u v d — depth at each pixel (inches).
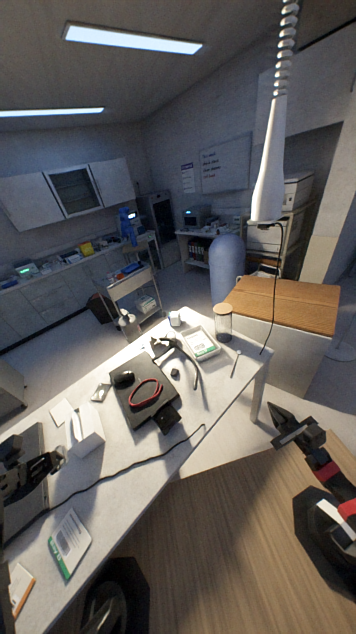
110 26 50.37
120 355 46.99
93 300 108.54
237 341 43.14
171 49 64.74
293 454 29.57
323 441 18.75
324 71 58.14
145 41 57.88
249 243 95.63
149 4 46.91
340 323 84.67
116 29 51.27
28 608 20.46
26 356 110.32
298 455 29.37
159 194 142.19
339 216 67.60
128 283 88.28
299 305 55.08
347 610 19.55
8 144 101.00
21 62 55.15
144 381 37.93
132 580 23.23
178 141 121.18
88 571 21.55
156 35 57.19
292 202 74.69
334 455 28.65
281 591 21.01
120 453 29.94
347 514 16.44
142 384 37.74
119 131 130.11
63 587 21.05
